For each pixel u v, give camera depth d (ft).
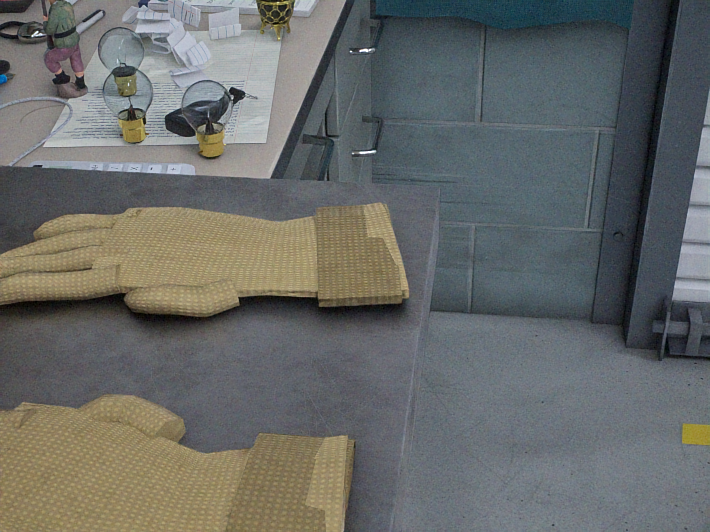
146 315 1.895
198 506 1.428
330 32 3.987
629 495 5.318
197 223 2.065
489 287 6.533
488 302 6.596
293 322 1.866
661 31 5.479
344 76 4.646
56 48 3.411
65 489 1.458
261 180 2.315
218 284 1.883
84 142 3.230
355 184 2.290
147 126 3.316
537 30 5.588
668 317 5.991
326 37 3.939
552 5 5.321
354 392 1.701
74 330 1.861
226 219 2.086
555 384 6.064
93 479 1.472
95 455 1.516
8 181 2.338
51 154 3.172
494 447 5.635
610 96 5.733
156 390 1.717
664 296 6.094
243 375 1.744
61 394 1.714
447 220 6.309
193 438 1.618
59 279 1.921
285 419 1.650
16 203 2.253
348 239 1.989
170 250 1.979
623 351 6.308
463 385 6.076
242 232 2.034
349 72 4.796
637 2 5.414
